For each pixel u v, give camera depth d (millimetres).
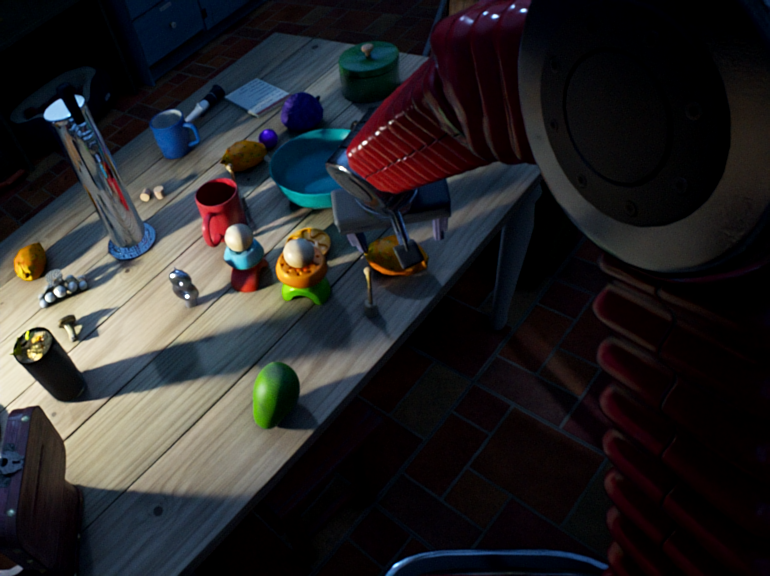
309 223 1016
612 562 233
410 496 1313
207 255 1050
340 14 3066
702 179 121
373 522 1303
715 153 116
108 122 3098
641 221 145
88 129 844
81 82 3242
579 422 1285
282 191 1011
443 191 592
